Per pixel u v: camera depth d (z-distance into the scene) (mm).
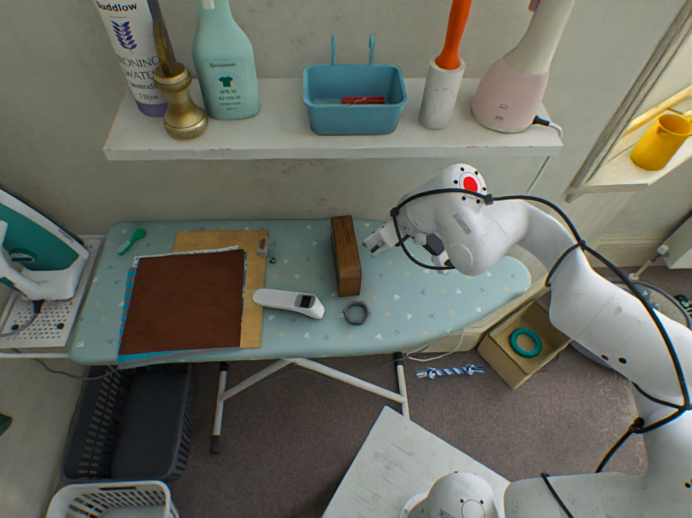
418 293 938
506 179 1017
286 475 1506
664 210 1766
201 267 953
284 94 753
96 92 789
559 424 1630
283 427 1598
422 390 1691
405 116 727
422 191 631
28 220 825
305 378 1706
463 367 1719
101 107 815
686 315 1771
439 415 1638
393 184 1014
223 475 1501
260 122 708
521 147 693
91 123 842
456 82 641
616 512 505
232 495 1467
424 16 705
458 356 1776
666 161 1063
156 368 1674
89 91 787
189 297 909
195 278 936
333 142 684
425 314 909
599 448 1585
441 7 694
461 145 688
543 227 616
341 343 867
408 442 948
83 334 863
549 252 619
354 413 1634
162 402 1634
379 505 877
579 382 1726
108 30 598
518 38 742
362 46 741
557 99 845
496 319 1669
